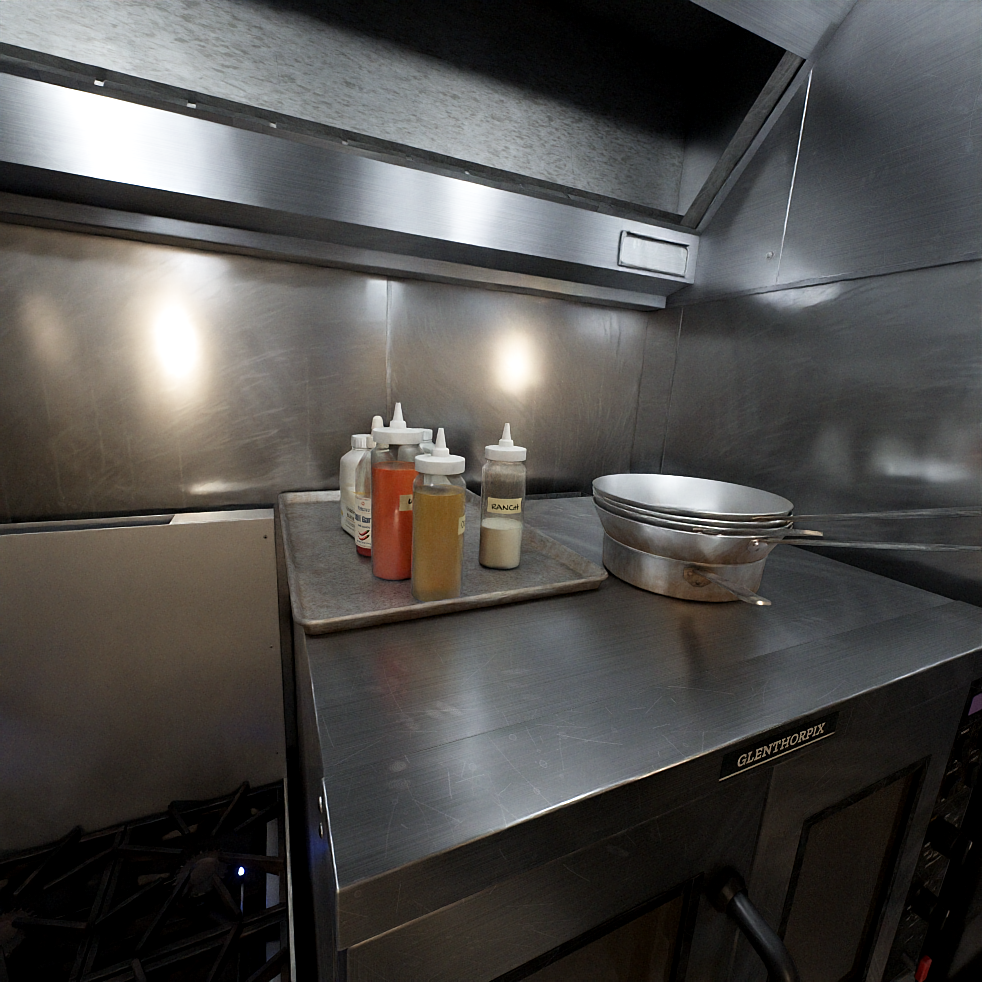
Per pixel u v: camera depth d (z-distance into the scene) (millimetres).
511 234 1065
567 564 823
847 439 976
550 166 1164
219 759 1048
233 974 915
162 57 837
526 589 667
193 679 989
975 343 793
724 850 470
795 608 709
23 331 896
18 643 854
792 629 645
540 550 892
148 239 922
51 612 864
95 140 757
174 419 1025
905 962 784
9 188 787
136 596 914
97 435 976
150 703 966
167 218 888
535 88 1109
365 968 315
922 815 670
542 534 912
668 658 560
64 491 974
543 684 499
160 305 972
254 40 883
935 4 816
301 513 1048
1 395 903
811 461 1043
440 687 486
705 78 1238
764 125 1075
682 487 945
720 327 1236
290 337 1081
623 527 738
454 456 659
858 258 938
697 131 1268
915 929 789
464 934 347
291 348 1087
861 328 944
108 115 756
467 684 493
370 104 981
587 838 374
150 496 1038
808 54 978
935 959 880
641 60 1200
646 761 400
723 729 443
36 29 769
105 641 909
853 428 965
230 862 911
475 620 625
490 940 359
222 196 838
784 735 461
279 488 1142
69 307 916
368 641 563
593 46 1143
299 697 879
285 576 1193
